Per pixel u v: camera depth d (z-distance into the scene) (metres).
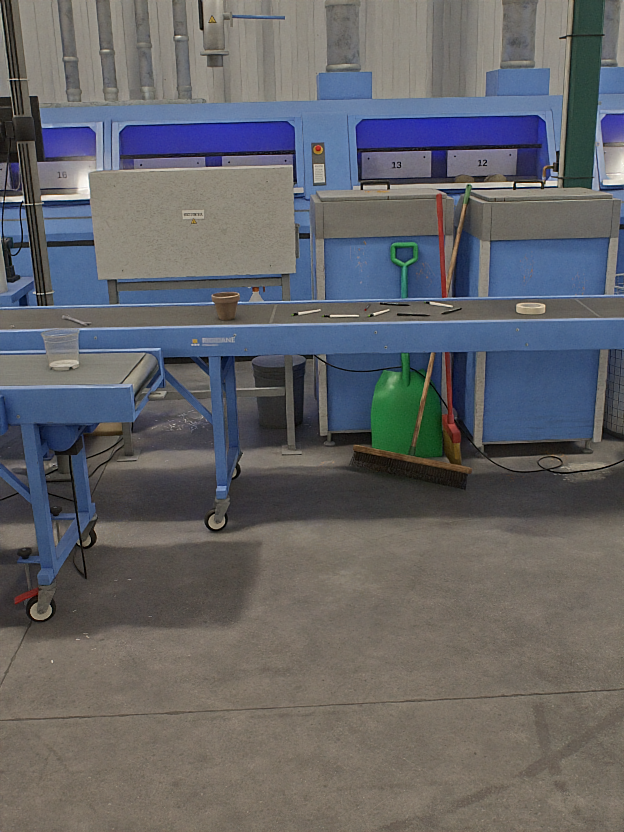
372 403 4.337
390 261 4.226
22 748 2.372
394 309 3.626
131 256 4.069
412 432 4.316
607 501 3.805
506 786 2.194
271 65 7.710
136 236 4.040
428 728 2.414
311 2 7.549
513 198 3.928
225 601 3.088
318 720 2.459
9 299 3.947
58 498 3.982
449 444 4.230
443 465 3.967
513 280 4.031
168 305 3.823
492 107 6.007
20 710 2.529
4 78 7.628
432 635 2.852
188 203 4.003
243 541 3.529
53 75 7.640
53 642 2.864
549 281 4.041
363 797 2.172
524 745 2.337
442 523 3.641
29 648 2.833
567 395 4.228
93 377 2.862
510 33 6.200
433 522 3.652
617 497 3.842
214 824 2.098
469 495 3.904
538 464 4.217
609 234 3.971
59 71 7.641
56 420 2.778
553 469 4.166
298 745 2.361
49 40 7.547
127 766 2.297
